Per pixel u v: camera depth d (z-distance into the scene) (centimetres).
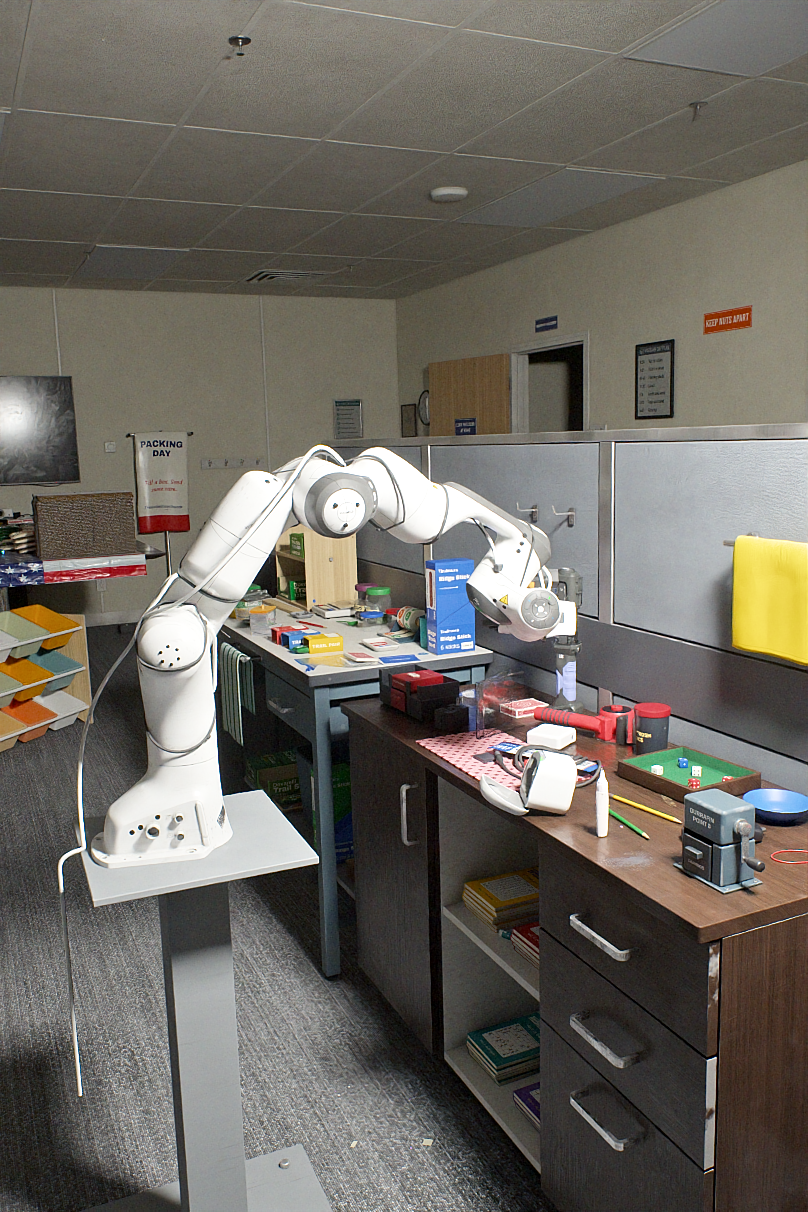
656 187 515.0
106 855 155.1
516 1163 199.5
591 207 555.8
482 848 215.7
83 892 327.6
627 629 218.2
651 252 574.5
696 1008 135.0
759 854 151.6
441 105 379.1
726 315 524.8
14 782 438.9
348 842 297.2
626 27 311.6
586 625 232.4
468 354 782.3
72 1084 228.5
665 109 391.5
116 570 494.5
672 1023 140.1
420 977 222.1
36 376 772.2
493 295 739.3
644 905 140.1
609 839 158.9
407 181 487.8
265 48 319.8
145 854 154.6
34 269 694.6
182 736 154.7
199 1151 166.6
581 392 874.1
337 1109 217.2
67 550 493.1
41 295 772.9
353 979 269.7
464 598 270.5
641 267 583.8
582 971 160.4
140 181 473.5
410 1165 199.8
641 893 140.5
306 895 320.7
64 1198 193.7
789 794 169.0
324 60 331.2
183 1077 163.6
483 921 205.7
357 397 892.4
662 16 304.2
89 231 579.3
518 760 197.7
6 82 342.5
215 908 161.5
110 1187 196.2
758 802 168.9
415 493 161.9
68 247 623.0
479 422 749.7
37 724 494.6
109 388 803.4
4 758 473.8
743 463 182.2
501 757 195.2
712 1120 136.1
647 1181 149.4
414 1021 227.8
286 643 289.2
